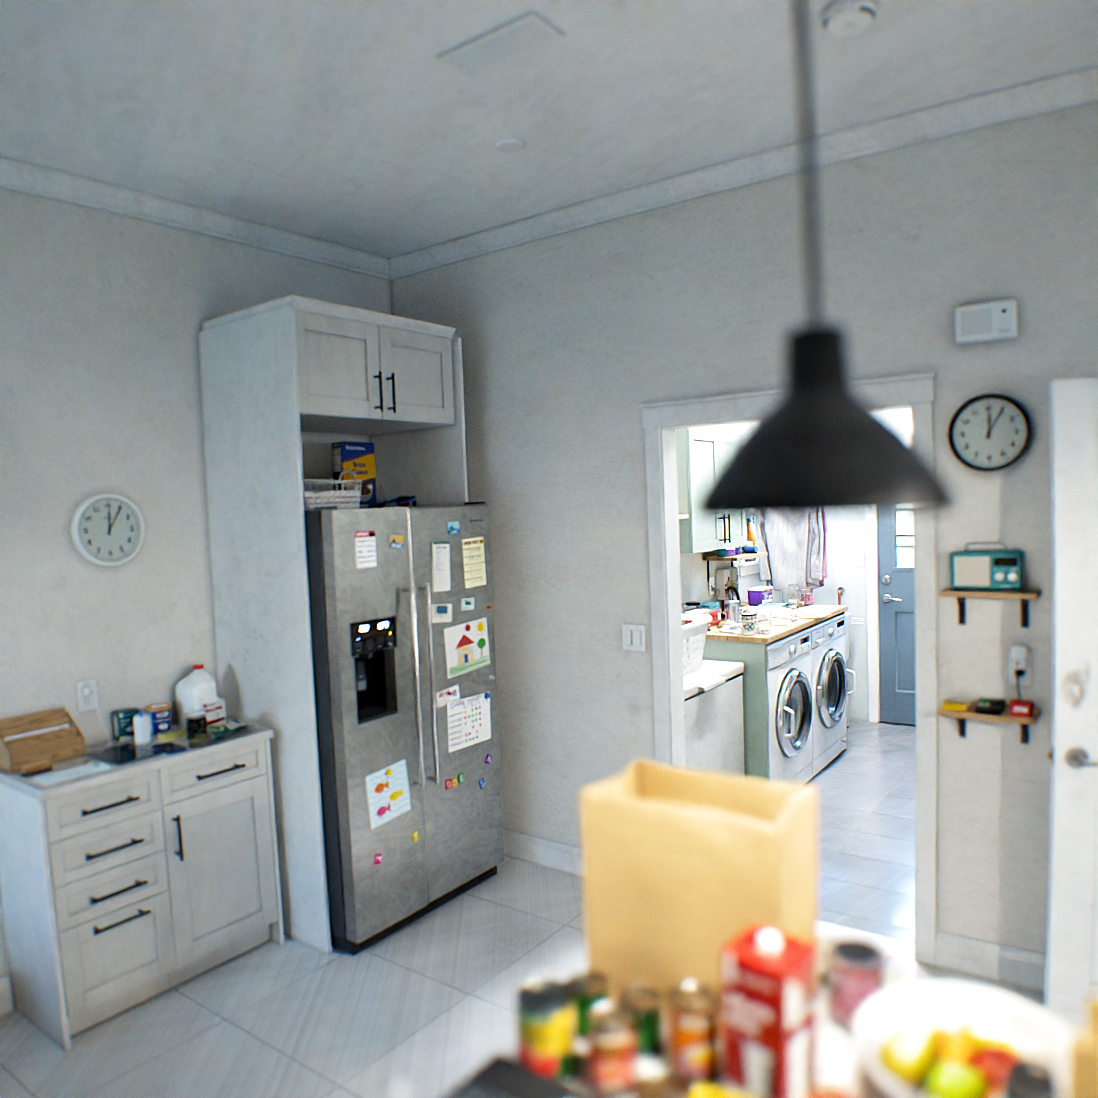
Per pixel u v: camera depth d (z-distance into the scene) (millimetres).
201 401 3545
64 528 3088
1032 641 2770
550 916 3546
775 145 3087
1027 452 2744
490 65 2427
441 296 4226
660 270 3501
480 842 3792
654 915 1315
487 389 4088
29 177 2931
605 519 3738
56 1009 2670
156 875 2942
